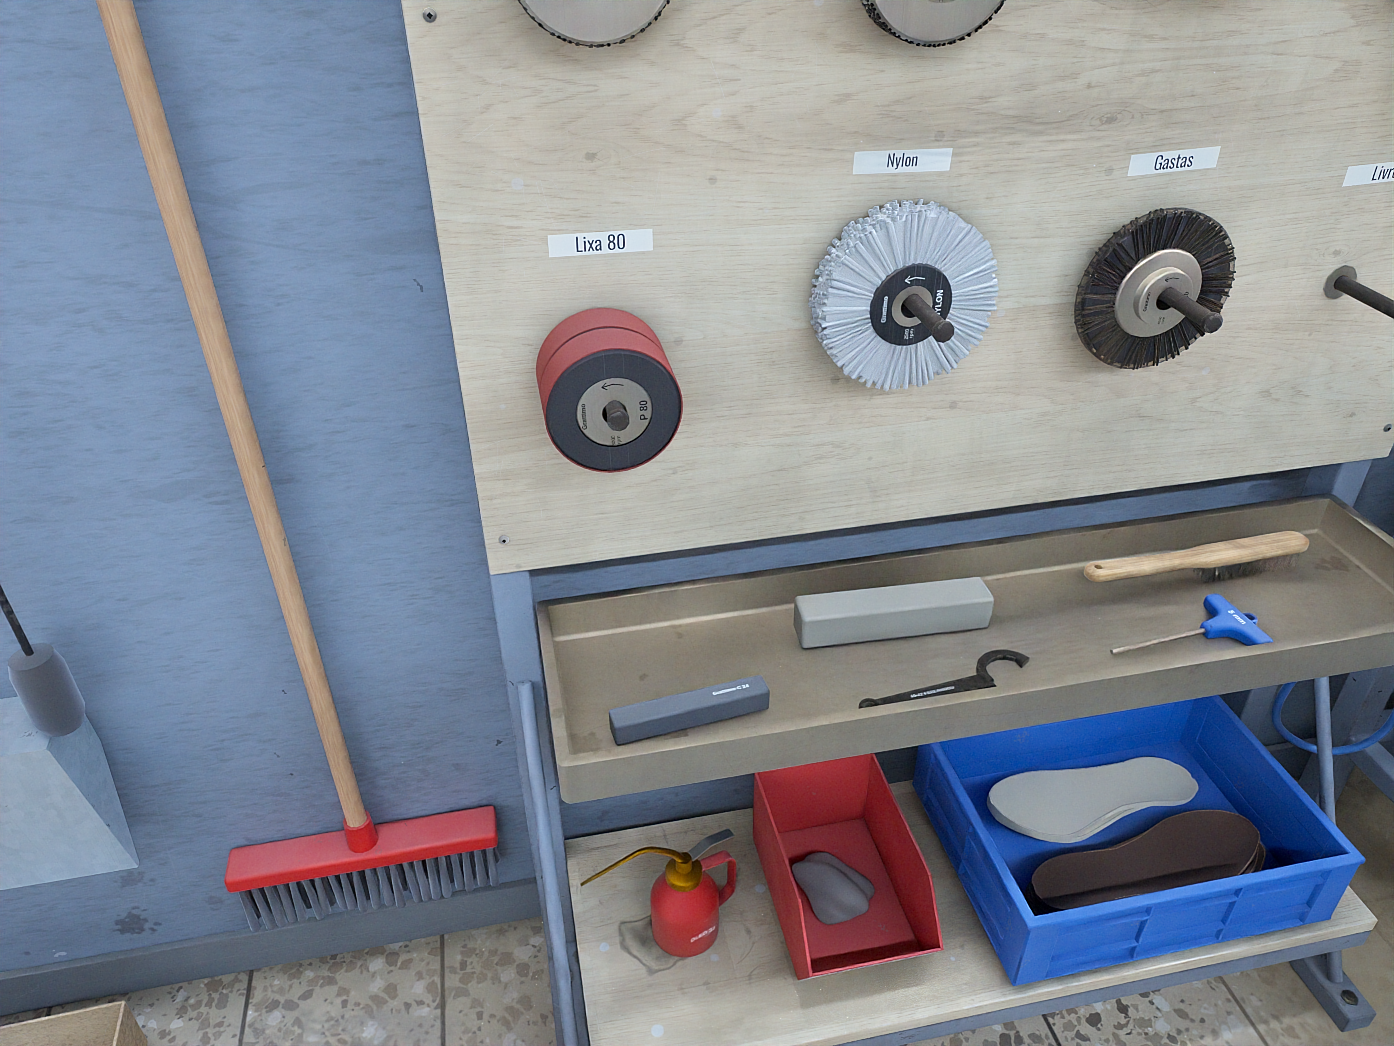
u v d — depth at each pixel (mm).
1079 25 821
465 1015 1327
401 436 1007
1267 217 954
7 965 1301
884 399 980
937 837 1314
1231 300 997
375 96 836
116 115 806
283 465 999
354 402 978
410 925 1397
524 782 1193
